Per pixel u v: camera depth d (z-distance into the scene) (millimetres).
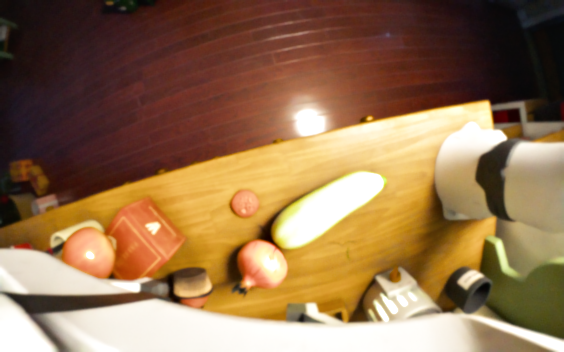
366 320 370
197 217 335
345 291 358
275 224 301
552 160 124
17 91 1053
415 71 1125
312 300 359
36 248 343
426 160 329
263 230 335
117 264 267
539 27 887
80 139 1141
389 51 1109
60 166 1160
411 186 335
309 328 56
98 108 1119
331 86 1137
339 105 1151
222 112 1146
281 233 287
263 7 1066
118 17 1035
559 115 505
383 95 1145
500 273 301
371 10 1070
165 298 71
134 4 973
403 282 307
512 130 712
